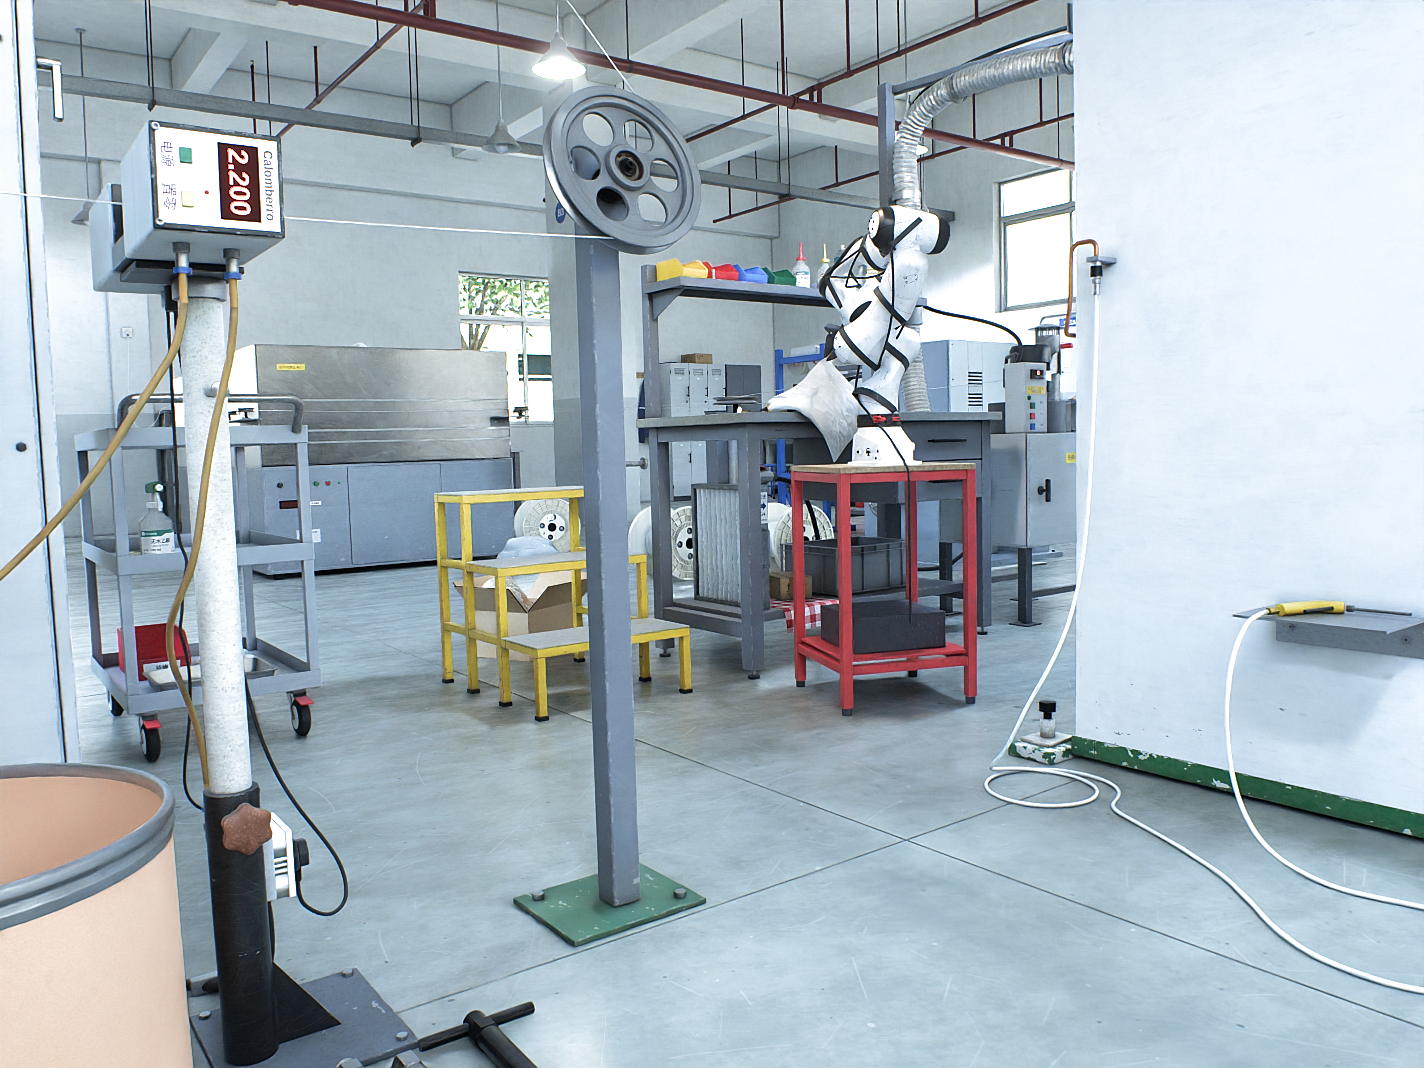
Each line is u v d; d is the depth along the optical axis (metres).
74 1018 0.918
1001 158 12.117
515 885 1.796
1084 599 2.360
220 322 1.208
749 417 3.219
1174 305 2.142
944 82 4.055
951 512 4.408
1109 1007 1.353
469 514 3.201
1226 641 2.104
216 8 8.086
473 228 12.686
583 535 9.014
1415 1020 1.288
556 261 10.236
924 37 10.506
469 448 6.978
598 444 1.616
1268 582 2.029
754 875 1.814
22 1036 0.880
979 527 3.944
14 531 1.449
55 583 1.487
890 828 2.017
